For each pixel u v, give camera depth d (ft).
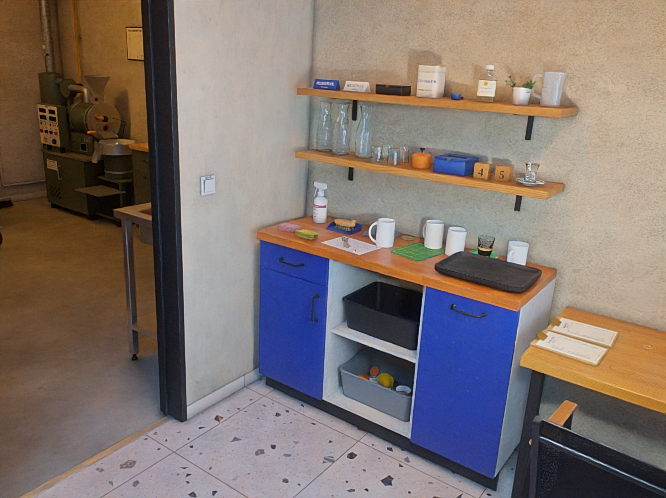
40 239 17.860
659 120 7.192
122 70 20.299
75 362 10.972
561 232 8.173
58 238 18.037
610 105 7.469
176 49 7.726
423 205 9.355
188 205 8.472
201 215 8.720
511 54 8.046
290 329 9.563
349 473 8.370
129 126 20.761
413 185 9.382
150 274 15.484
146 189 17.670
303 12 9.581
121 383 10.351
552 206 8.167
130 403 9.777
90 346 11.586
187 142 8.207
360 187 9.995
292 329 9.535
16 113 21.397
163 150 8.129
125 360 11.123
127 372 10.712
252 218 9.657
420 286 9.645
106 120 19.834
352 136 9.864
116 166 19.384
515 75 8.075
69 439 8.817
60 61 22.286
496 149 8.456
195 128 8.269
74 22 20.972
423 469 8.532
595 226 7.892
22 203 21.820
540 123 8.018
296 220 10.135
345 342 9.636
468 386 7.813
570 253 8.164
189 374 9.253
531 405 7.025
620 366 6.690
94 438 8.863
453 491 8.125
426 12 8.628
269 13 8.961
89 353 11.318
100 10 20.277
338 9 9.490
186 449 8.709
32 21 21.172
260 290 9.779
